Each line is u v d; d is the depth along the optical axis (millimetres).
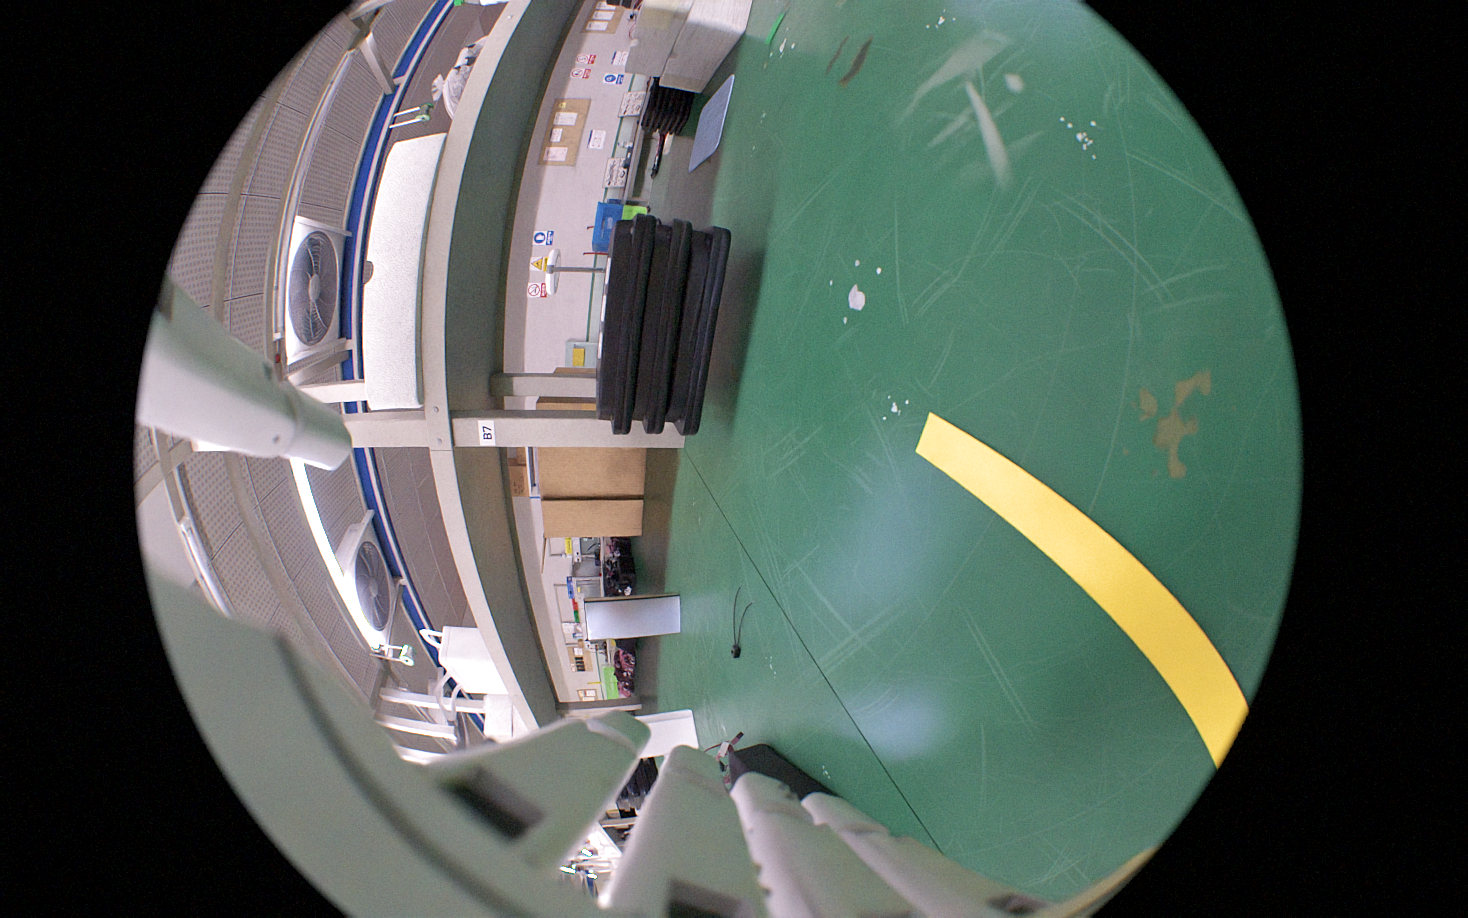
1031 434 90
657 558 704
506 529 745
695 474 451
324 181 791
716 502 379
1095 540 65
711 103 403
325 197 891
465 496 476
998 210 86
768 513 271
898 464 152
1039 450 87
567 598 6103
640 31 277
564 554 5535
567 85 2727
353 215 662
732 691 332
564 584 5931
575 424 442
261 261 534
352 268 765
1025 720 73
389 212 224
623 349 274
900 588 146
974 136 81
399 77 399
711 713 396
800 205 214
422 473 3540
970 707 98
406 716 2079
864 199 155
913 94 100
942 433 127
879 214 147
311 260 503
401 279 267
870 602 164
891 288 148
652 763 723
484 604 491
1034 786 56
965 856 64
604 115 3145
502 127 329
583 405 727
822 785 176
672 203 644
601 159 3460
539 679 896
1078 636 65
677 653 562
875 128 132
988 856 54
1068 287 68
